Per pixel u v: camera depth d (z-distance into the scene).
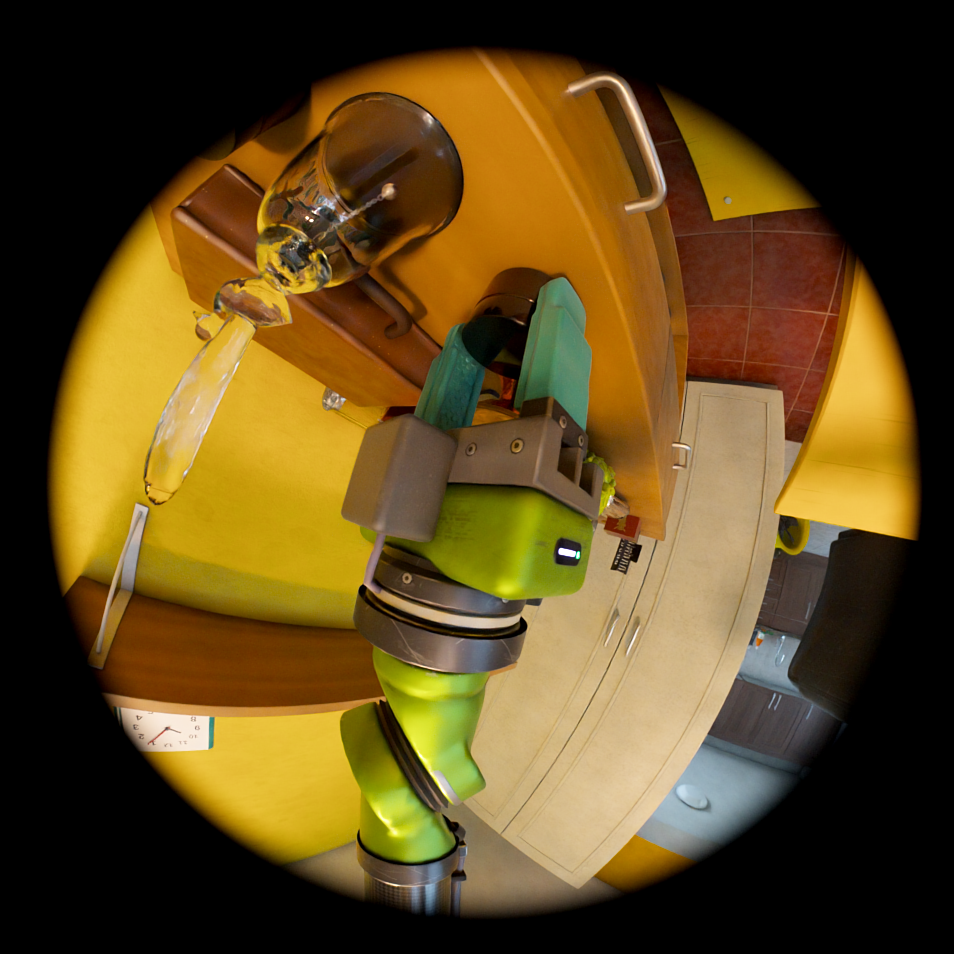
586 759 0.616
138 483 0.209
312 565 0.431
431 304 0.171
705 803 0.953
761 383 0.749
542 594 0.074
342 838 0.507
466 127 0.055
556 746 0.686
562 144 0.060
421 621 0.078
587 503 0.092
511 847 0.717
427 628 0.076
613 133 0.108
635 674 0.668
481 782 0.076
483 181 0.077
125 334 0.156
